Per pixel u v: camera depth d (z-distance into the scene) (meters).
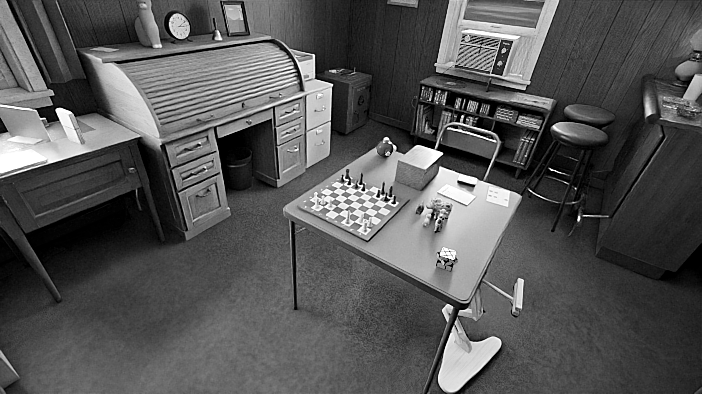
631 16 2.635
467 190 1.738
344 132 3.873
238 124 2.310
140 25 2.068
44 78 1.938
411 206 1.591
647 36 2.634
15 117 1.703
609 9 2.685
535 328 1.921
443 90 3.347
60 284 1.978
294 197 2.827
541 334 1.892
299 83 2.699
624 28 2.684
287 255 2.268
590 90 2.964
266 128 2.665
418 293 2.071
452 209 1.592
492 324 1.923
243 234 2.413
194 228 2.339
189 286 2.013
